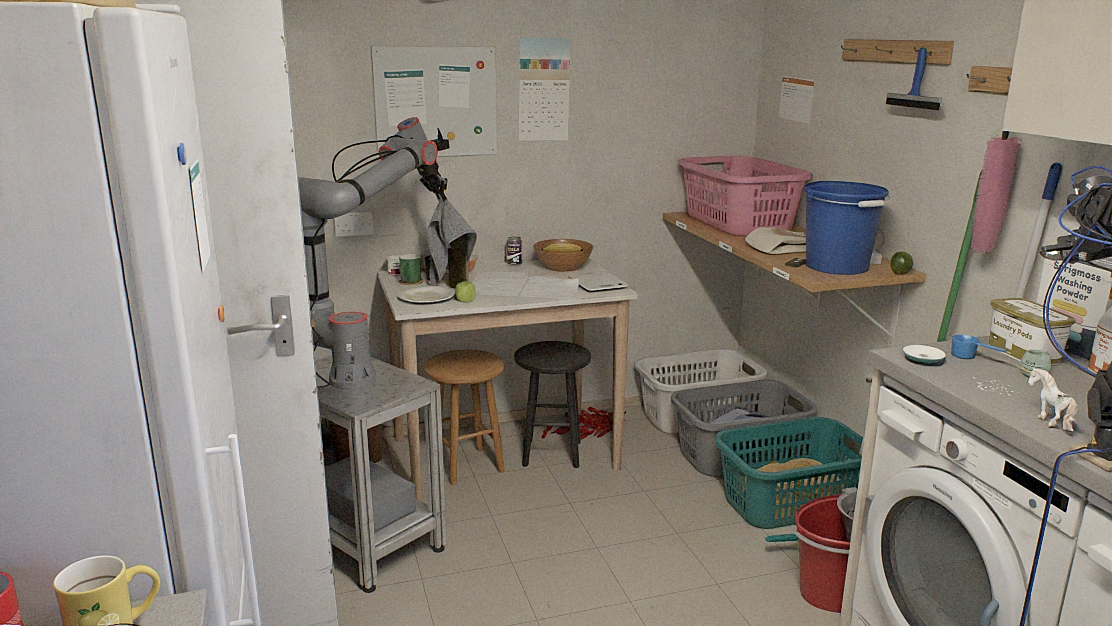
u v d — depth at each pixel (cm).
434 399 267.0
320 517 218.4
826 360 338.3
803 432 327.5
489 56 329.3
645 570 276.0
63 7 96.2
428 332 297.4
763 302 380.9
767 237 305.7
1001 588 178.1
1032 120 196.6
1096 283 204.5
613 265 373.8
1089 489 161.7
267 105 185.0
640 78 351.3
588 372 386.5
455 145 335.9
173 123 119.2
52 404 108.9
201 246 137.2
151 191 104.7
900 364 204.8
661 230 375.6
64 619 106.6
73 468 112.1
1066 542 166.6
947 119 264.8
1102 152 214.4
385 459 346.5
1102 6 177.4
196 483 117.7
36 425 109.1
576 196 358.7
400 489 275.3
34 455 110.1
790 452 346.0
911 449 207.7
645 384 377.6
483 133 337.8
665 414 366.0
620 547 288.2
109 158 103.3
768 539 280.8
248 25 179.3
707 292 392.4
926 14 269.4
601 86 347.4
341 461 293.0
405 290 309.6
